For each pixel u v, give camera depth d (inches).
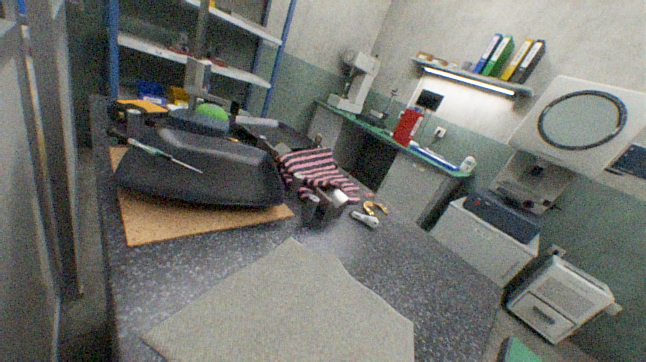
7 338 14.78
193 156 18.43
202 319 8.90
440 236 70.72
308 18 88.57
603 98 50.80
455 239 67.83
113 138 17.42
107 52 59.17
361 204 23.38
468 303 15.84
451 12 91.28
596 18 65.76
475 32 86.02
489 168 84.81
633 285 63.23
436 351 11.57
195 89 20.65
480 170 86.78
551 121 55.74
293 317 9.85
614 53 63.80
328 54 102.81
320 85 109.23
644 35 60.28
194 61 20.34
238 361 8.10
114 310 8.19
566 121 54.11
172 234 11.67
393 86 109.69
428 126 99.27
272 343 8.81
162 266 10.21
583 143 52.04
